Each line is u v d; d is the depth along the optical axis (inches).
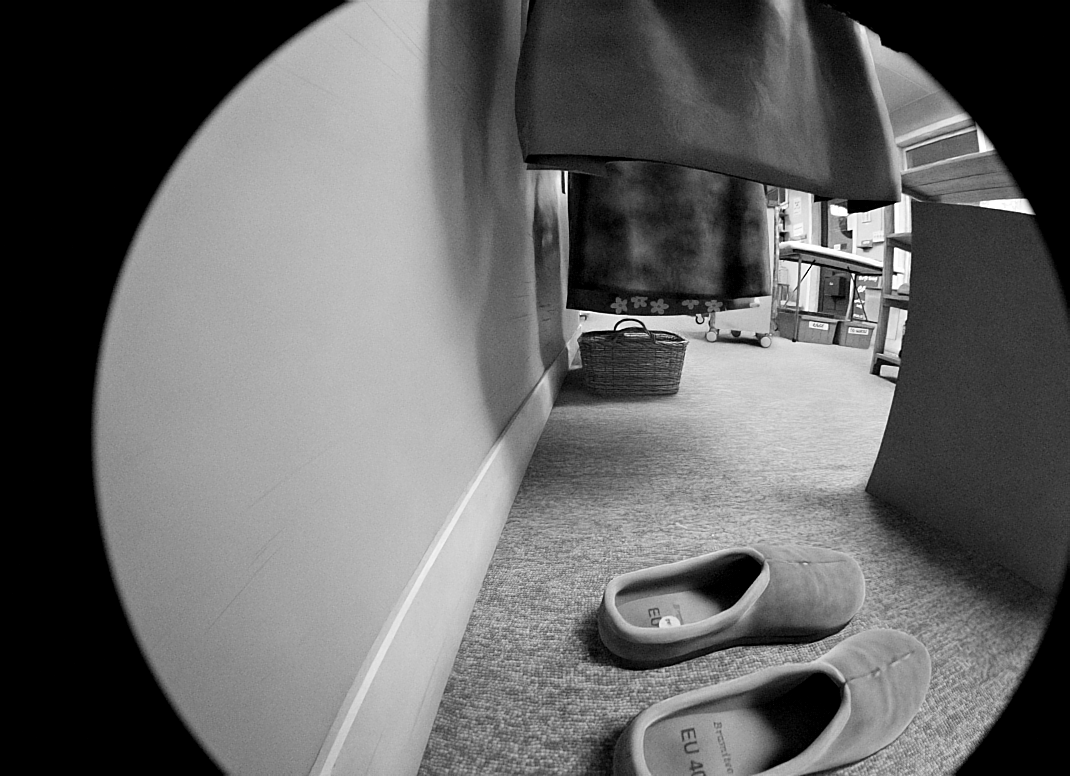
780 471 19.80
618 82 8.47
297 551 4.37
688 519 16.13
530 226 23.26
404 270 7.83
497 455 15.41
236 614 2.78
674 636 8.21
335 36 2.43
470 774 5.69
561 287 43.49
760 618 8.63
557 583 12.68
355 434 6.33
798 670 5.86
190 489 2.40
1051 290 4.26
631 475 20.42
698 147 9.78
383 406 7.41
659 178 21.52
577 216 22.52
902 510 14.32
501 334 17.39
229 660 2.37
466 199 11.23
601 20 6.90
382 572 6.90
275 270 3.68
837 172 10.14
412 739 5.74
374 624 6.20
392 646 6.12
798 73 7.84
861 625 8.79
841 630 8.88
